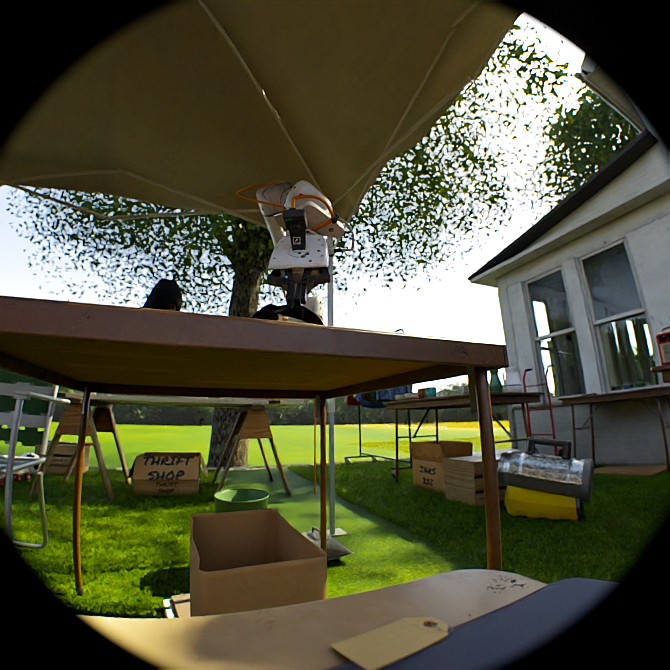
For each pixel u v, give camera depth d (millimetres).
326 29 1045
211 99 1415
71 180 1614
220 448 6381
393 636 169
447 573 256
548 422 3796
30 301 320
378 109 1339
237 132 1577
